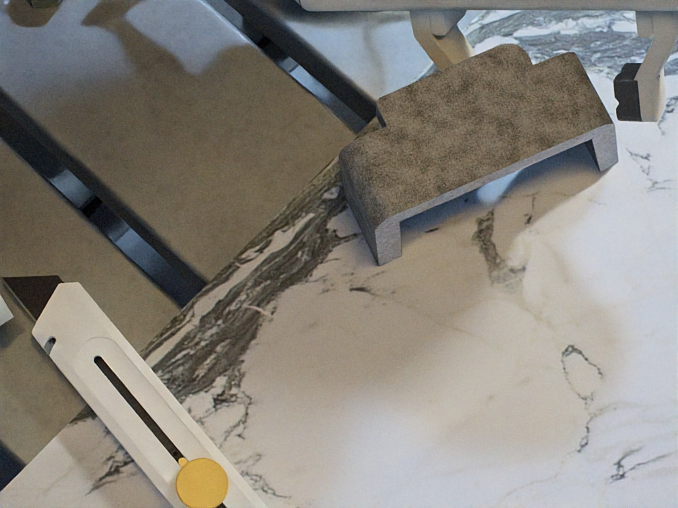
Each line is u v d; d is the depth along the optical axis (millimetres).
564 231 601
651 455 573
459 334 587
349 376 581
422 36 575
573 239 600
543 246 599
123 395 570
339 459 571
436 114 555
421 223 601
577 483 569
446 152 550
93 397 563
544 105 556
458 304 591
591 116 554
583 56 626
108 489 566
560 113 555
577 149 612
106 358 568
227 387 579
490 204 604
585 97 557
